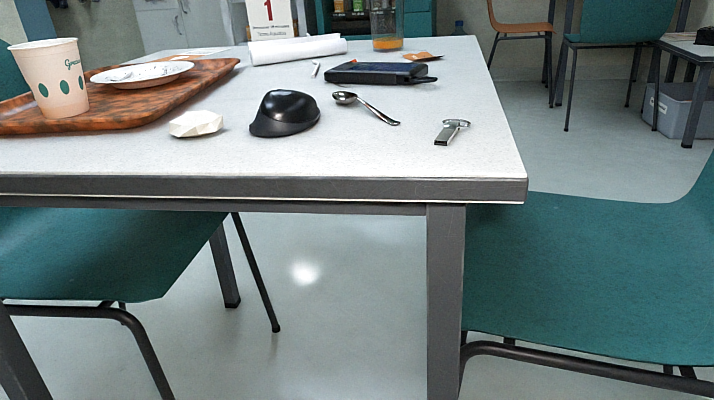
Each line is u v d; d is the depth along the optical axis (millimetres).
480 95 560
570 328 596
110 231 936
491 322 607
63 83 569
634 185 1928
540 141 2452
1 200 518
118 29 3844
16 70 982
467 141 422
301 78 718
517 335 583
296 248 1667
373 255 1593
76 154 465
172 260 822
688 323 593
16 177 434
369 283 1454
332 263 1567
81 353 1257
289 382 1123
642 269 711
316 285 1463
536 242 790
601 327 597
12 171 434
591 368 570
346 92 578
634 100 3001
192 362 1203
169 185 409
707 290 641
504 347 604
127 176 413
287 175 386
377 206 440
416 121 485
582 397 1028
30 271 813
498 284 689
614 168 2090
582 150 2303
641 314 618
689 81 2619
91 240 909
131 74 782
